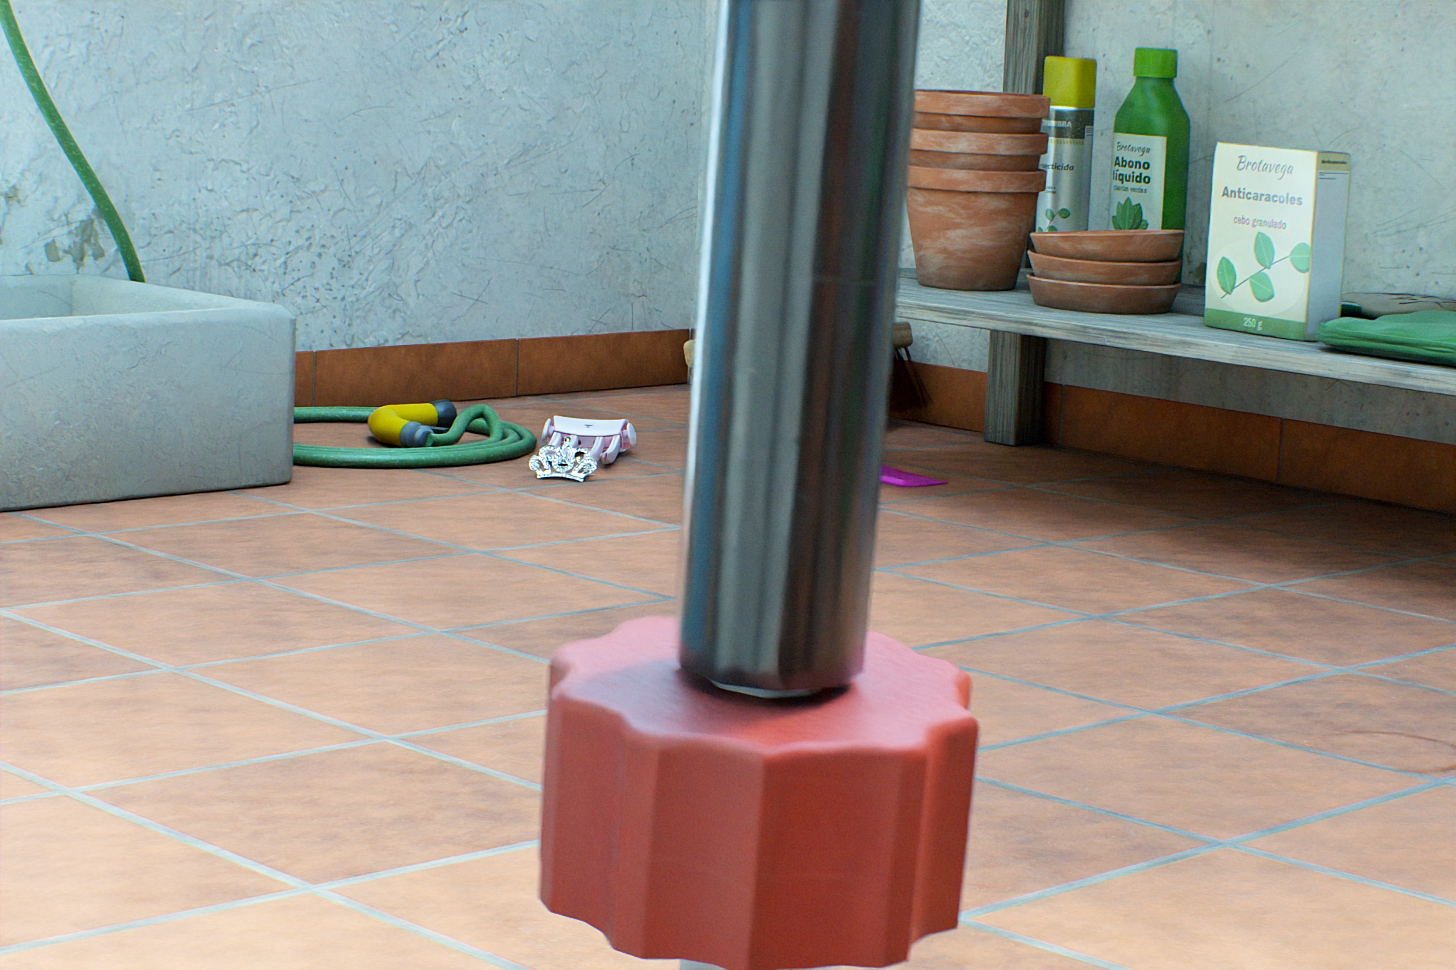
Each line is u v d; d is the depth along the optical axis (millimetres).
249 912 1551
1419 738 2061
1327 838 1792
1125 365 3346
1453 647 2380
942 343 3531
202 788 1788
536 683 2112
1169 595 2549
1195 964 1538
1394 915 1637
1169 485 3166
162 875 1607
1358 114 3102
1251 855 1749
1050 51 3343
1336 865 1734
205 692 2034
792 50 317
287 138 3335
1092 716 2088
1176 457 3303
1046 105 3036
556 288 3651
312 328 3399
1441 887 1695
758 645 334
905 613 2421
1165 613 2469
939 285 3056
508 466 3087
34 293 3089
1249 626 2430
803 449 328
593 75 3642
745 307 325
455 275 3536
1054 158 3235
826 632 336
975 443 3412
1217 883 1688
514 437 3193
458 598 2397
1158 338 2706
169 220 3240
